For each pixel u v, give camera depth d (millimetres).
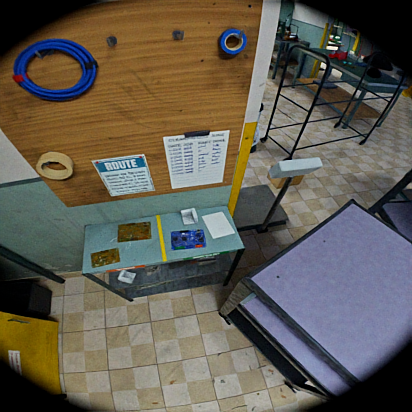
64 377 1224
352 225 767
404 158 2603
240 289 743
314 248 714
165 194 992
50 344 1251
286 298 614
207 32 458
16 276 1525
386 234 739
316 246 718
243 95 622
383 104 3621
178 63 513
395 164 2520
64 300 1564
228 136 748
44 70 459
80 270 1612
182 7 400
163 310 1529
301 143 2761
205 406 1140
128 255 970
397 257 680
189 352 1353
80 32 406
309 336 541
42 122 575
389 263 668
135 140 695
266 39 501
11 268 1390
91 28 404
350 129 3003
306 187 2269
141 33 437
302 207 2103
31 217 956
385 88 2506
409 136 2953
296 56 4109
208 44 483
